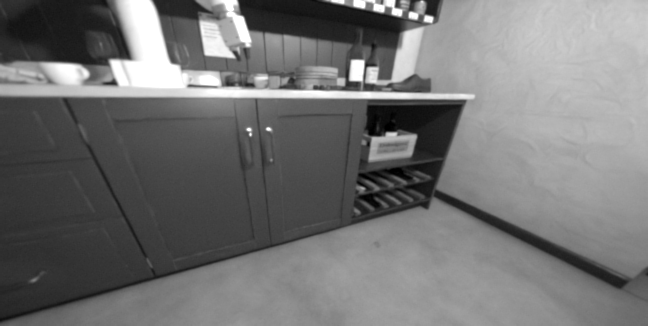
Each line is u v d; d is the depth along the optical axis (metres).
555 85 0.941
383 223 1.254
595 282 0.900
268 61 1.129
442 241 1.118
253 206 0.812
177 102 0.567
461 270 0.940
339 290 0.830
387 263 0.966
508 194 1.174
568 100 0.915
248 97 0.631
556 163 0.983
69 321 0.696
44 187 0.528
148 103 0.543
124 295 0.786
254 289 0.824
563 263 0.996
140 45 0.540
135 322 0.699
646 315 0.770
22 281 0.600
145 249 0.711
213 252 0.831
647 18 0.722
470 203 1.370
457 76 1.302
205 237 0.795
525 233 1.123
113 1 0.502
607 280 0.896
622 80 0.787
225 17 0.641
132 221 0.654
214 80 1.061
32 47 0.786
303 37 1.147
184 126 0.605
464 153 1.347
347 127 0.839
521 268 0.961
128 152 0.578
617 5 0.768
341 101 0.768
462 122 1.324
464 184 1.383
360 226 1.220
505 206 1.197
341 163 0.909
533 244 1.101
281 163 0.788
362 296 0.809
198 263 0.825
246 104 0.640
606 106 0.829
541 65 0.969
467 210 1.379
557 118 0.954
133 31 0.525
